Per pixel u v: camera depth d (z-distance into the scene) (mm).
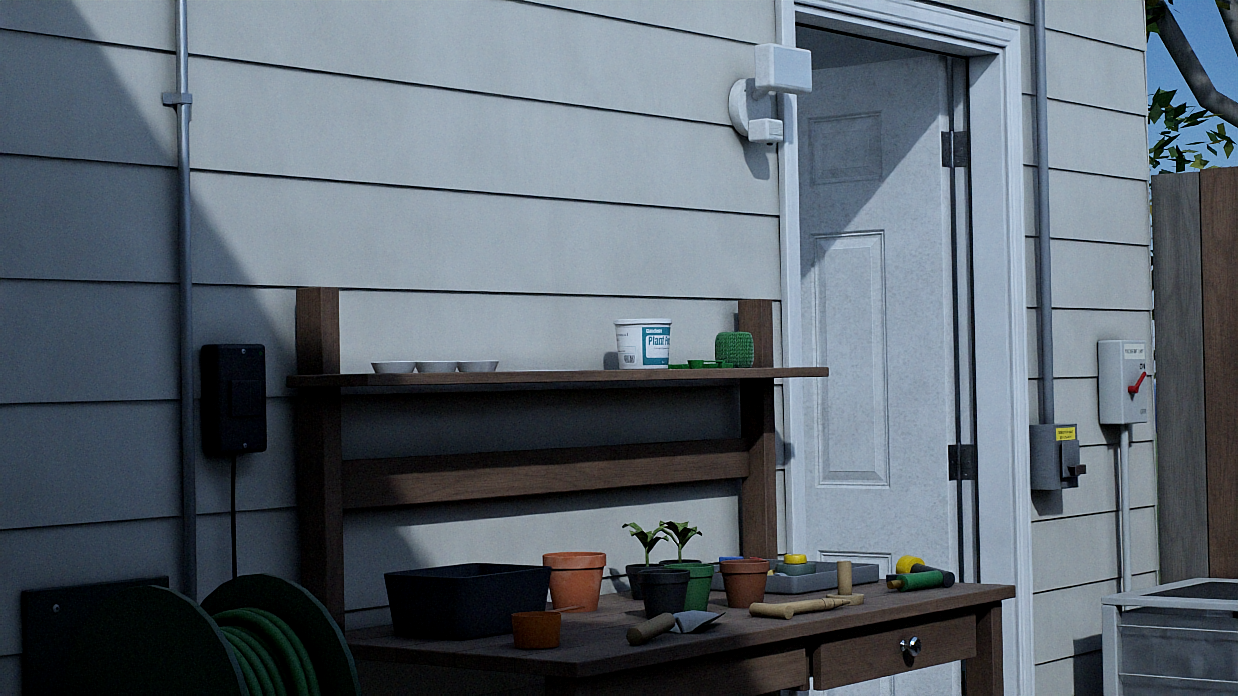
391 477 3689
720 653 3489
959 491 6301
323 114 3649
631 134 4293
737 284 4551
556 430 4093
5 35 3165
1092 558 5767
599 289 4197
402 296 3786
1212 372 5978
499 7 4001
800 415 4698
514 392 4007
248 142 3516
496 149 3981
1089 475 5768
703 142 4477
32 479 3178
